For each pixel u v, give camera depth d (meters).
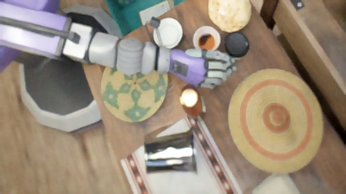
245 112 0.801
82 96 1.554
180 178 0.858
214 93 0.918
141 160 0.887
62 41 0.784
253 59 0.932
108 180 1.645
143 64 0.791
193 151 0.766
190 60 0.772
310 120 0.774
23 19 0.815
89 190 1.643
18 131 1.801
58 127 1.575
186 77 0.790
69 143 1.737
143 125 0.918
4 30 0.810
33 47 0.788
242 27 0.911
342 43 0.929
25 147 1.766
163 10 1.840
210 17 0.939
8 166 1.745
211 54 0.773
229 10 0.877
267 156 0.762
